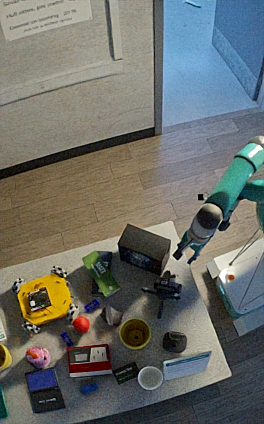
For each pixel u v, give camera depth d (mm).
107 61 2114
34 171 2748
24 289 1276
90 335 1233
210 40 3578
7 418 1065
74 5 1731
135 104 2539
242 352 2021
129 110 2572
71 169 2744
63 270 1303
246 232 2432
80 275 1350
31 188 2669
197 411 1850
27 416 1073
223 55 3353
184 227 2468
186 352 1191
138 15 1913
